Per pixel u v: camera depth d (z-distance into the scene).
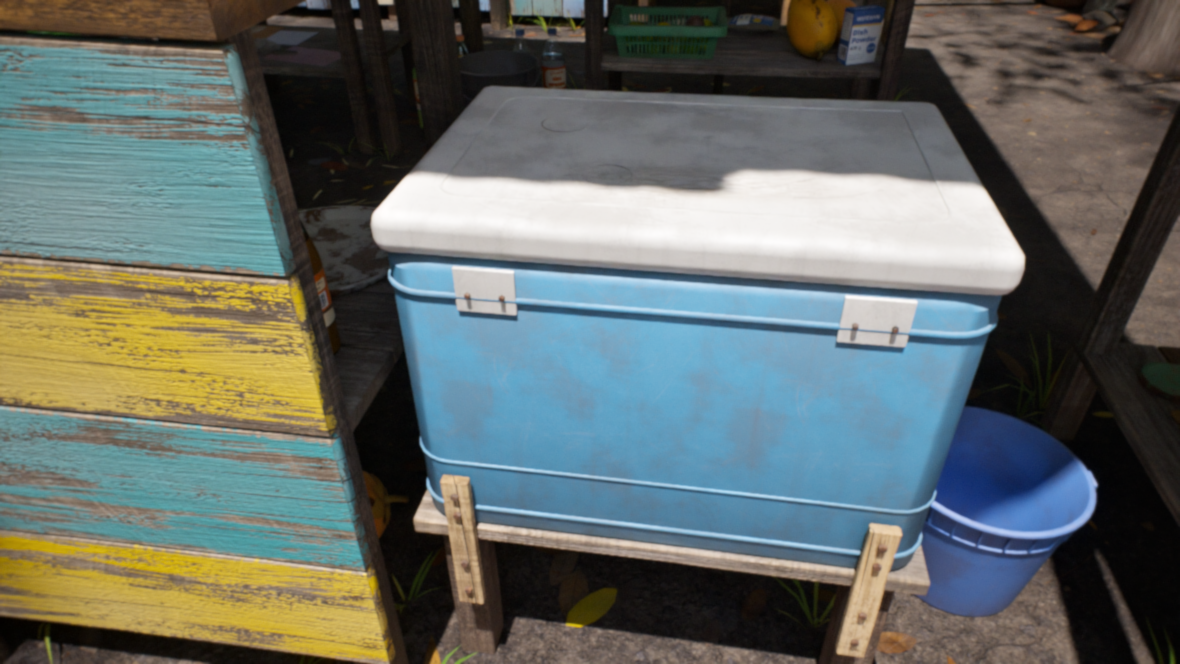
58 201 0.652
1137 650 1.129
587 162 0.817
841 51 2.351
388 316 1.009
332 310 0.917
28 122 0.613
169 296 0.692
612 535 0.918
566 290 0.733
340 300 1.041
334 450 0.773
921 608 1.183
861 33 2.304
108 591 0.981
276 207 0.635
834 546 0.869
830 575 0.890
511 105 0.967
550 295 0.740
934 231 0.682
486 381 0.814
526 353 0.784
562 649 1.130
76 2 0.550
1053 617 1.172
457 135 0.884
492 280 0.737
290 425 0.761
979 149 2.660
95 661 1.129
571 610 1.180
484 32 4.000
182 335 0.716
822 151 0.834
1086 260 2.036
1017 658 1.117
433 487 0.936
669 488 0.859
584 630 1.155
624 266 0.711
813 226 0.692
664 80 3.337
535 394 0.813
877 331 0.701
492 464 0.883
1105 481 1.397
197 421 0.779
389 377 1.658
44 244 0.680
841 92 3.175
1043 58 3.502
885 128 0.887
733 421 0.791
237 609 0.961
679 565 1.249
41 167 0.635
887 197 0.739
